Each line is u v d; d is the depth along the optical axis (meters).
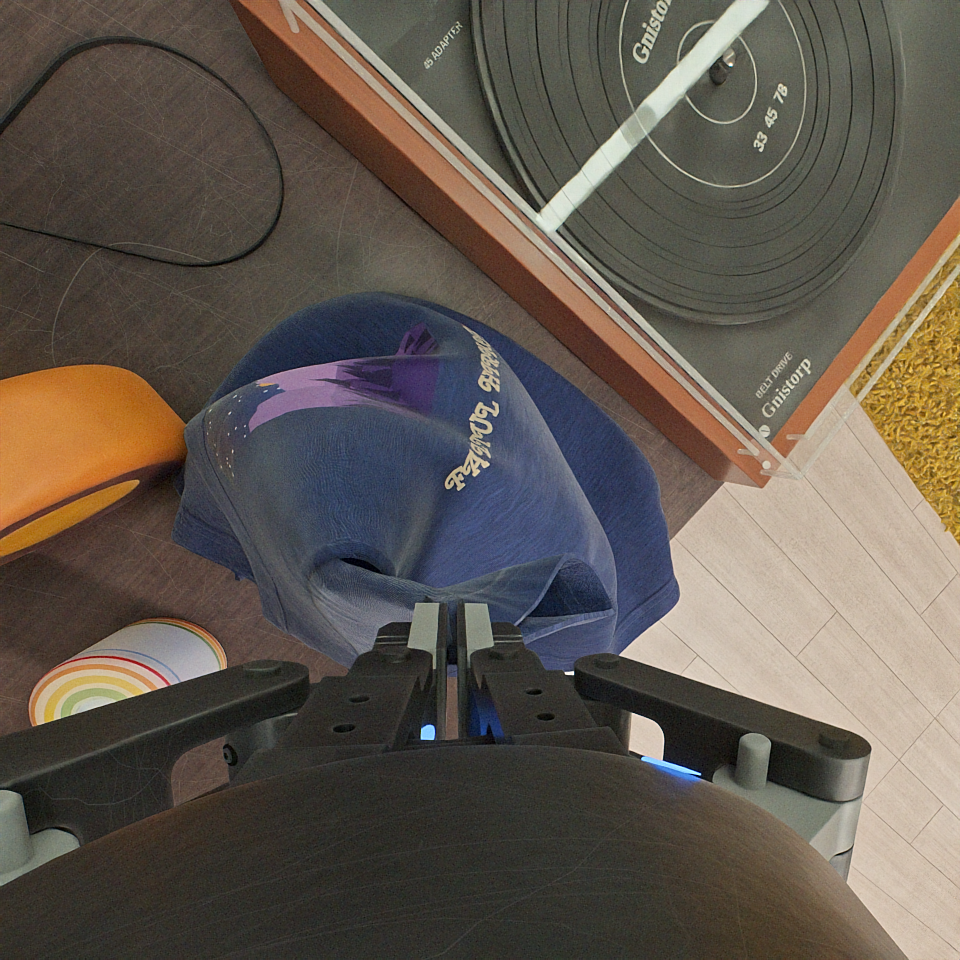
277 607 0.283
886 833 1.807
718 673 1.482
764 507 1.421
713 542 1.396
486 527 0.272
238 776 0.064
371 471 0.212
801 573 1.497
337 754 0.070
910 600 1.635
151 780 0.085
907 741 1.750
